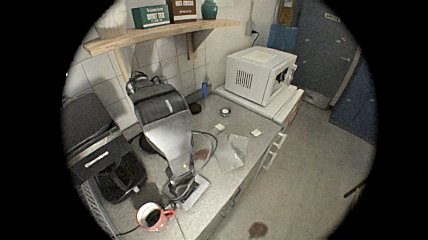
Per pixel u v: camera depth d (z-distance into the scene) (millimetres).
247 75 904
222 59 1073
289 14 4617
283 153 1773
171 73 774
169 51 700
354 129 1981
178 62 776
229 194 541
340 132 2076
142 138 720
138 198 510
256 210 1273
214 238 1095
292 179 1509
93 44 329
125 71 564
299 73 2472
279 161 1684
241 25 1048
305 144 1888
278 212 1256
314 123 2220
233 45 1094
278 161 1684
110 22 332
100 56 472
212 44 917
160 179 575
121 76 575
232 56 924
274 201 1335
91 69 467
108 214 449
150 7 425
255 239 1090
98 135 329
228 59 935
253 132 786
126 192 487
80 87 461
